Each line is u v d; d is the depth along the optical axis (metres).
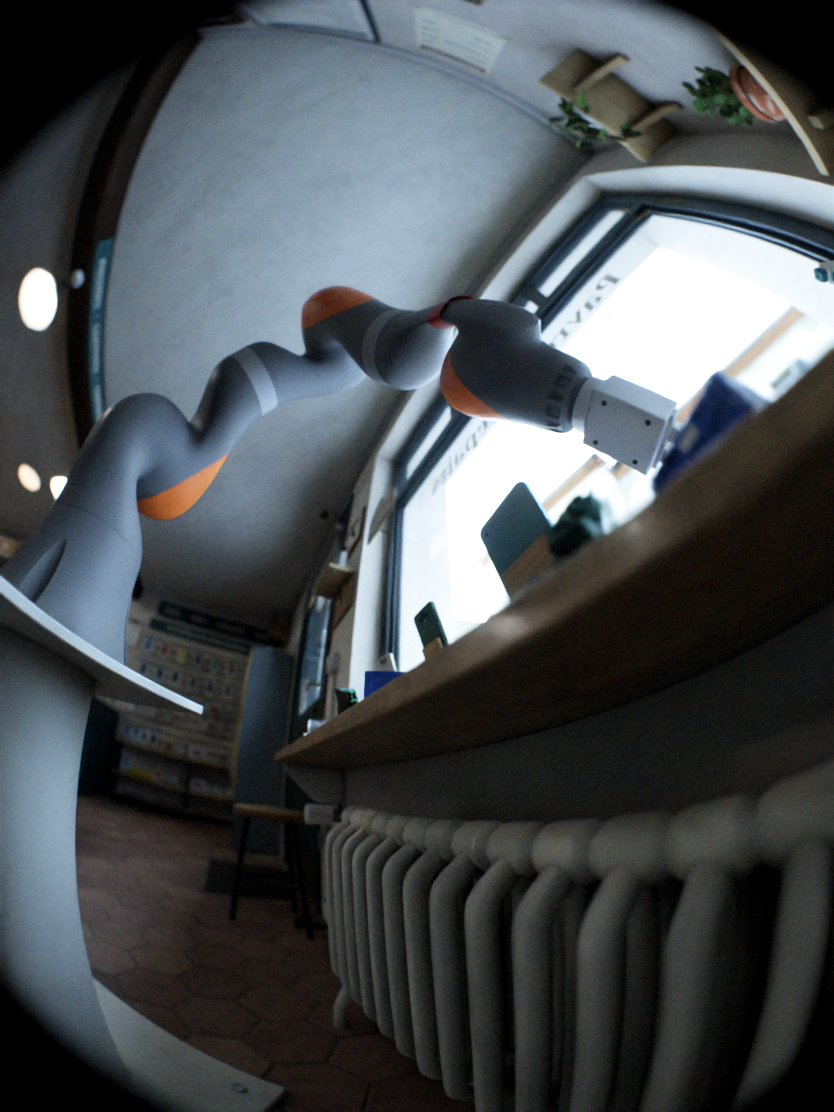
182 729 2.749
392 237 1.043
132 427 0.335
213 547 2.674
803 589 0.141
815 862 0.058
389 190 0.849
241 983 0.318
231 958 0.410
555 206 0.796
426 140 0.650
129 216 0.541
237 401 0.465
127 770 2.095
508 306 0.335
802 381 0.064
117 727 2.314
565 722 0.369
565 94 0.235
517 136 0.623
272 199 0.779
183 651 3.077
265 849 1.712
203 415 0.461
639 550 0.118
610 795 0.295
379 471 1.783
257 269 1.054
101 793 1.751
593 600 0.133
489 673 0.194
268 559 2.871
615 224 0.638
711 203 0.332
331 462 2.094
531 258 0.999
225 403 0.456
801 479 0.074
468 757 0.512
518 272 1.054
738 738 0.208
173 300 1.040
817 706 0.156
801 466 0.070
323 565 2.337
